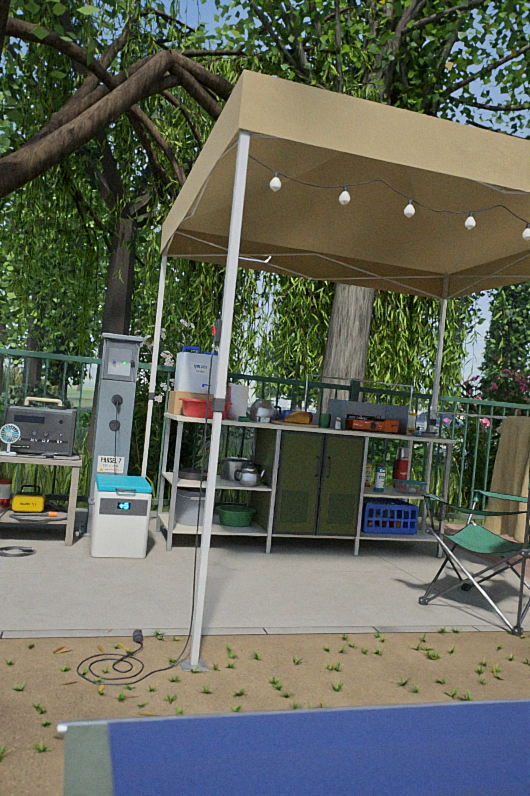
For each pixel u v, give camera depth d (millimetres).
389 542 4567
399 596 3223
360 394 6607
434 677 2254
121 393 3960
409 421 4649
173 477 3704
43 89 7930
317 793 806
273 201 3938
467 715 1055
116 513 3430
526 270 3974
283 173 3540
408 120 2318
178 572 3274
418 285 4766
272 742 916
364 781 840
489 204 3612
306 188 3847
